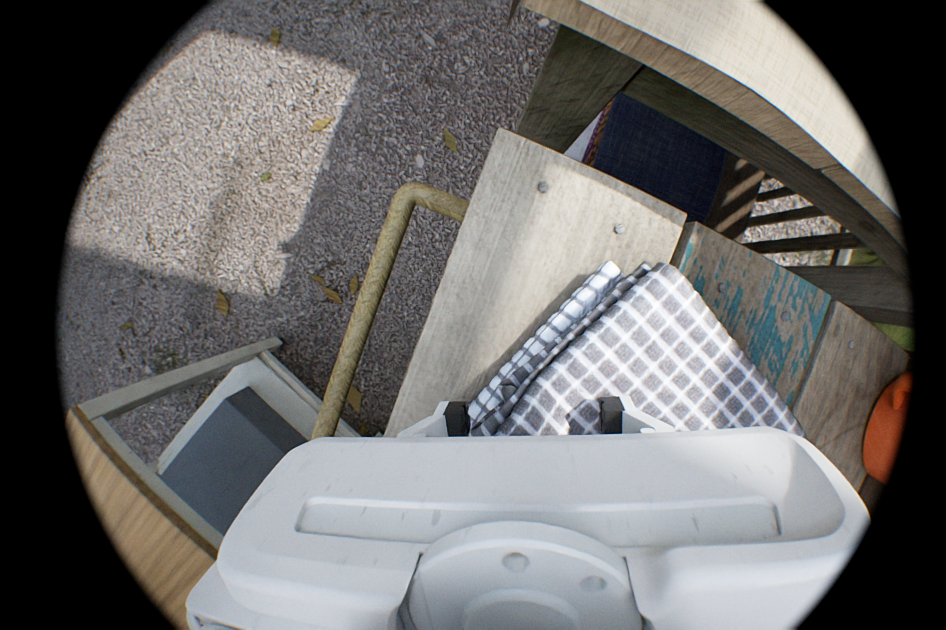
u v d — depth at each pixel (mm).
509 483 119
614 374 189
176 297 922
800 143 182
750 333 258
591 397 191
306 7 855
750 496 99
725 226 741
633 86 246
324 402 320
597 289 220
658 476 113
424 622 95
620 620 85
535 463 127
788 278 256
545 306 243
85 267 882
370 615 84
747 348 260
